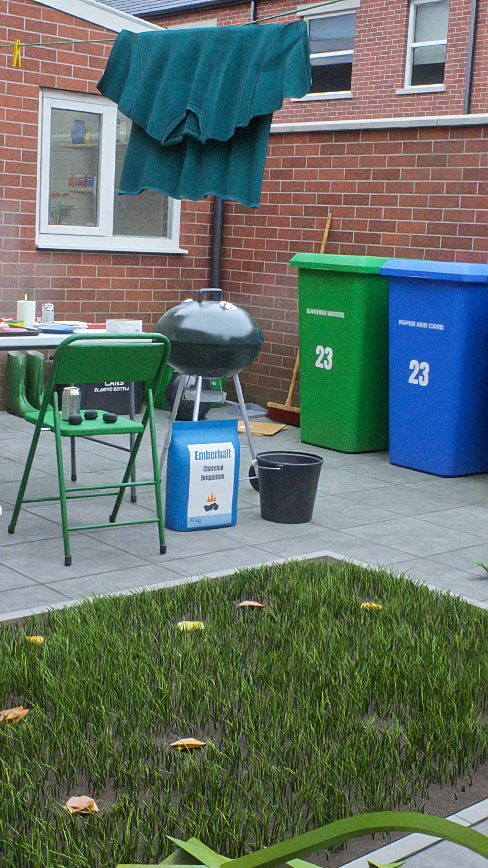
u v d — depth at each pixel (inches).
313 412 249.80
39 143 272.09
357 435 243.16
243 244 302.92
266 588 143.43
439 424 223.11
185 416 273.62
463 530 184.15
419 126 255.13
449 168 250.34
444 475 224.38
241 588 142.88
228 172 101.32
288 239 289.95
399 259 240.16
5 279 269.67
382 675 118.97
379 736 105.30
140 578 149.63
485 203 243.87
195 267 306.61
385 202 264.87
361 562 161.84
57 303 280.14
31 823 86.01
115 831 86.16
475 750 103.39
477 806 92.96
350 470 227.10
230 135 100.19
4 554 156.99
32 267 273.91
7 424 257.37
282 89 96.17
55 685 108.00
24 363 269.15
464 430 223.54
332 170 276.75
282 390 295.68
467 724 105.29
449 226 251.51
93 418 163.42
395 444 233.00
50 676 110.88
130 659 115.24
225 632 130.58
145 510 185.86
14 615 132.20
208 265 309.44
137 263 293.92
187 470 172.36
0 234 266.87
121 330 182.90
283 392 295.45
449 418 221.48
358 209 271.33
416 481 220.06
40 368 271.68
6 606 135.85
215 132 100.87
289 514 181.67
